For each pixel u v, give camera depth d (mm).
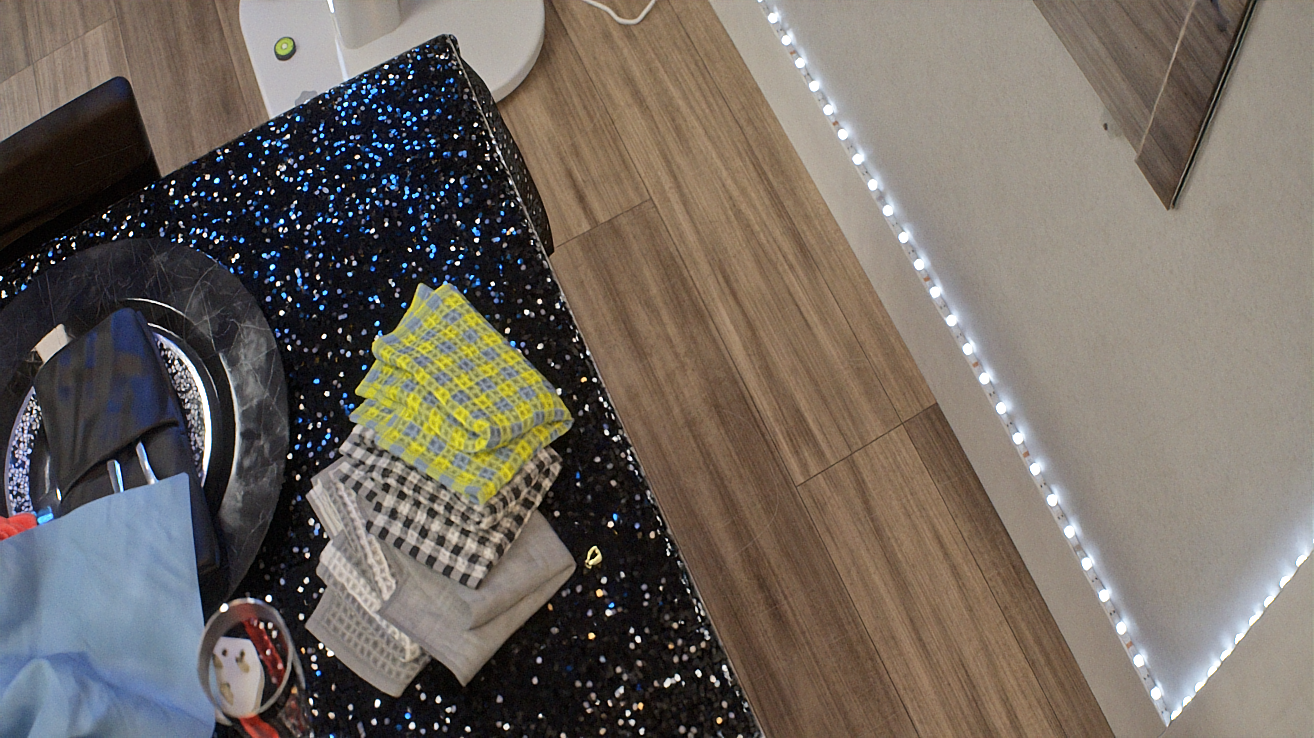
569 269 1981
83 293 1055
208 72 2148
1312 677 1212
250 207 1110
